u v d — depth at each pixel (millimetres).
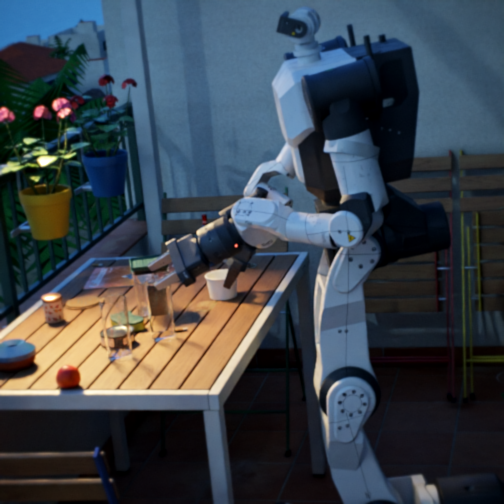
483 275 4297
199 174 4615
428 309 4354
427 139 4388
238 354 2856
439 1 4238
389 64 2758
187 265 2656
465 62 4279
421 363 4635
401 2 4268
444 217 2719
